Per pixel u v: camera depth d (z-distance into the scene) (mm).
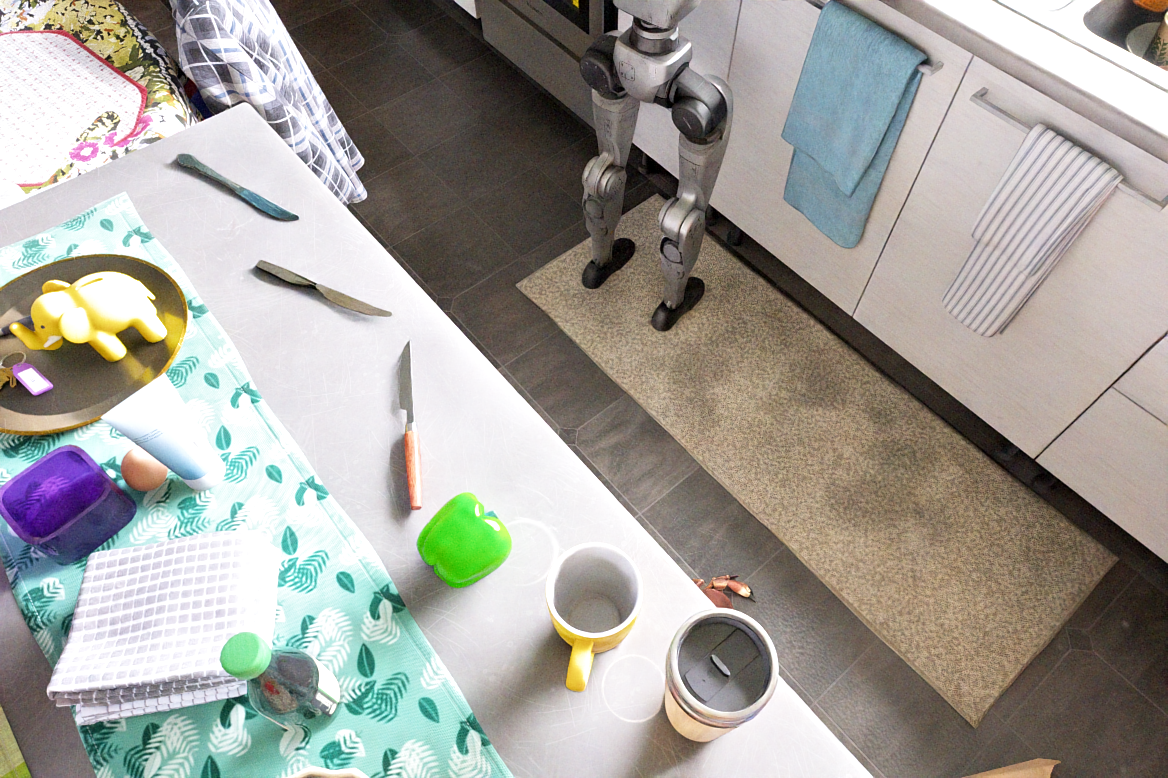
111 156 1389
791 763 751
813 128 1654
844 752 757
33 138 1413
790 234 1963
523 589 836
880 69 1448
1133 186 1241
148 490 878
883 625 1724
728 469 1918
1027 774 1538
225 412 947
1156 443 1493
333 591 834
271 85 1504
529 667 795
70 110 1452
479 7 2589
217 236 1094
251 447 922
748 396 2028
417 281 2229
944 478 1909
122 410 762
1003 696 1657
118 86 1487
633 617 714
